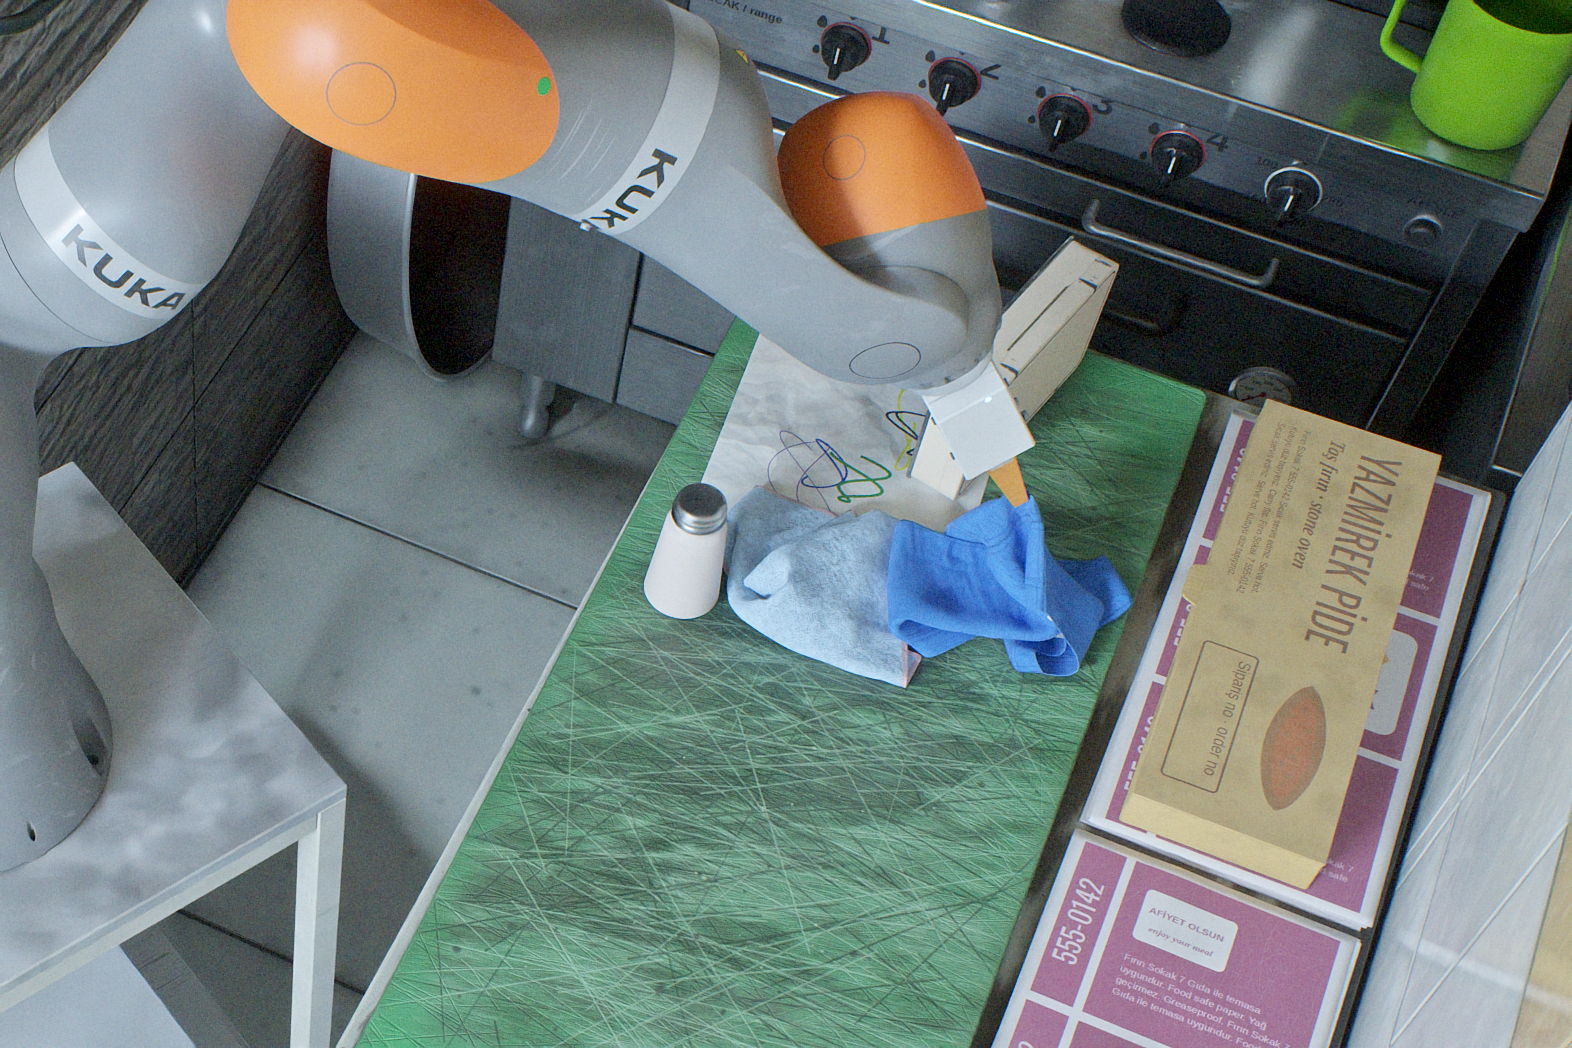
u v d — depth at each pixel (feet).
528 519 10.327
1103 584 6.323
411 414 10.644
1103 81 7.766
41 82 7.175
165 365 8.984
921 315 5.001
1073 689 6.180
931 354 5.099
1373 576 6.302
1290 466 6.502
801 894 5.851
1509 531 6.481
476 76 4.501
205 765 6.394
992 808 5.985
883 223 5.002
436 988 5.710
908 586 6.259
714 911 5.825
